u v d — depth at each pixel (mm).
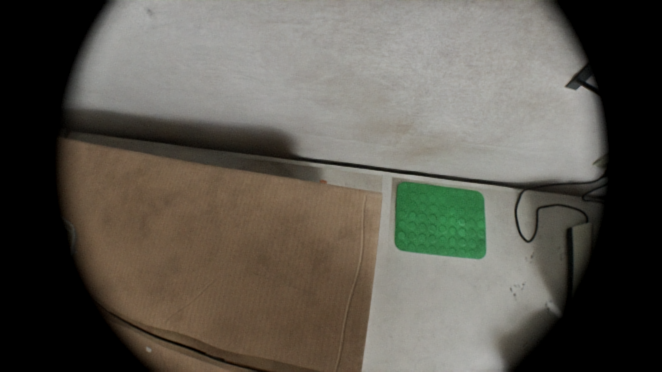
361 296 334
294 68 352
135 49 343
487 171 595
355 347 308
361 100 402
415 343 498
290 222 376
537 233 576
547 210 597
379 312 525
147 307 328
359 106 418
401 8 240
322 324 321
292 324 323
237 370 300
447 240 577
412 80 340
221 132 607
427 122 434
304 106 443
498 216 596
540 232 577
